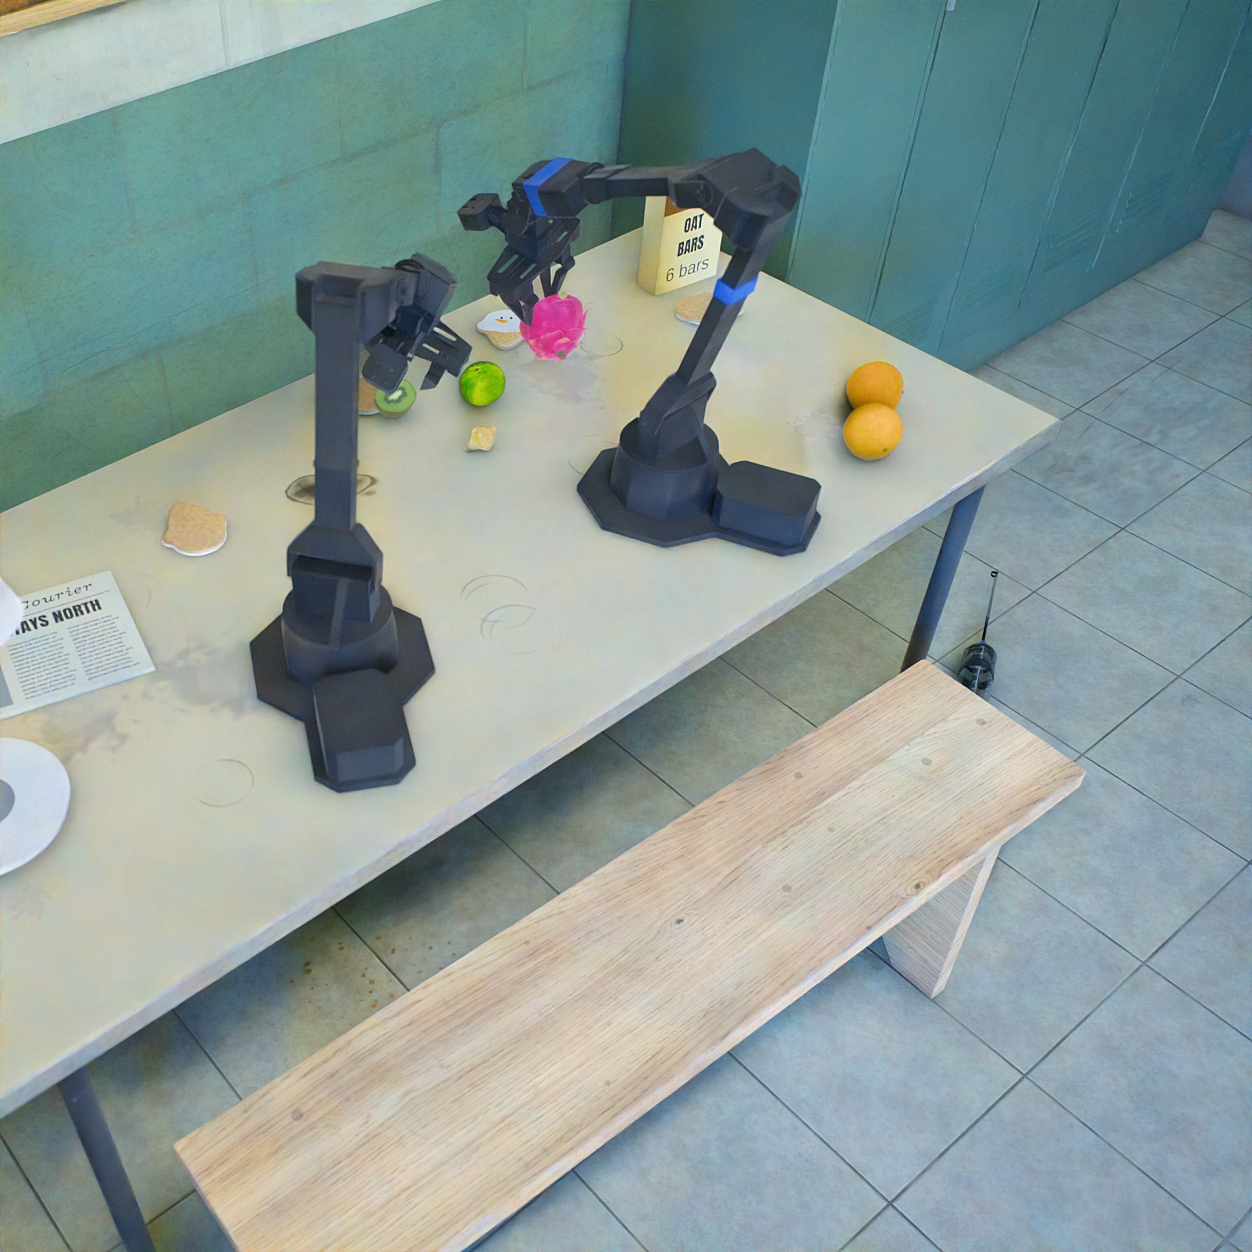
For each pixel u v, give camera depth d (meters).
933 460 1.809
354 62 2.227
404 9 2.230
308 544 1.463
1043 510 2.884
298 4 2.106
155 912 1.349
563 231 1.775
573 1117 1.499
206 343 2.361
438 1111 1.510
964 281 2.958
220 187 2.203
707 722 2.499
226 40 2.065
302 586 1.495
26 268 2.072
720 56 2.418
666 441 1.683
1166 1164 1.896
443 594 1.659
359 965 2.165
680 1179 1.905
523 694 1.537
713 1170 1.912
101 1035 1.260
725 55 2.409
